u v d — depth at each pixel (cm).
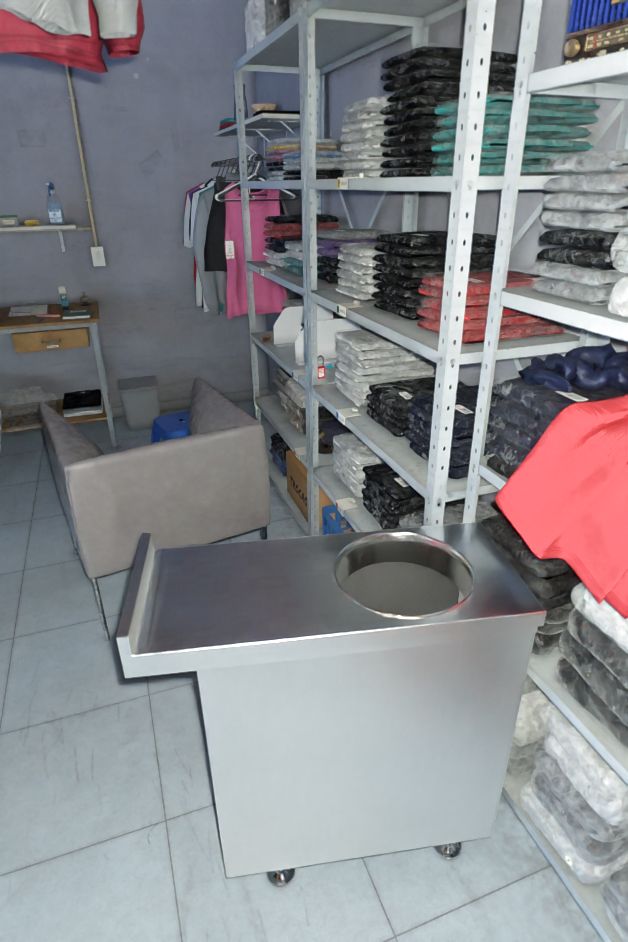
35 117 329.1
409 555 130.3
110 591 237.6
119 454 186.3
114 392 409.9
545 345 133.2
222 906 133.2
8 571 250.2
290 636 100.0
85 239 363.7
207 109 357.2
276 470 310.2
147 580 114.3
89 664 201.3
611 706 108.5
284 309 267.8
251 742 109.7
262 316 424.3
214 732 107.1
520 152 108.9
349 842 128.7
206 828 149.6
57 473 201.5
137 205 365.9
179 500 201.3
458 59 136.6
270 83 332.7
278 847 125.7
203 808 154.4
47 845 145.7
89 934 128.1
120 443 373.7
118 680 194.7
